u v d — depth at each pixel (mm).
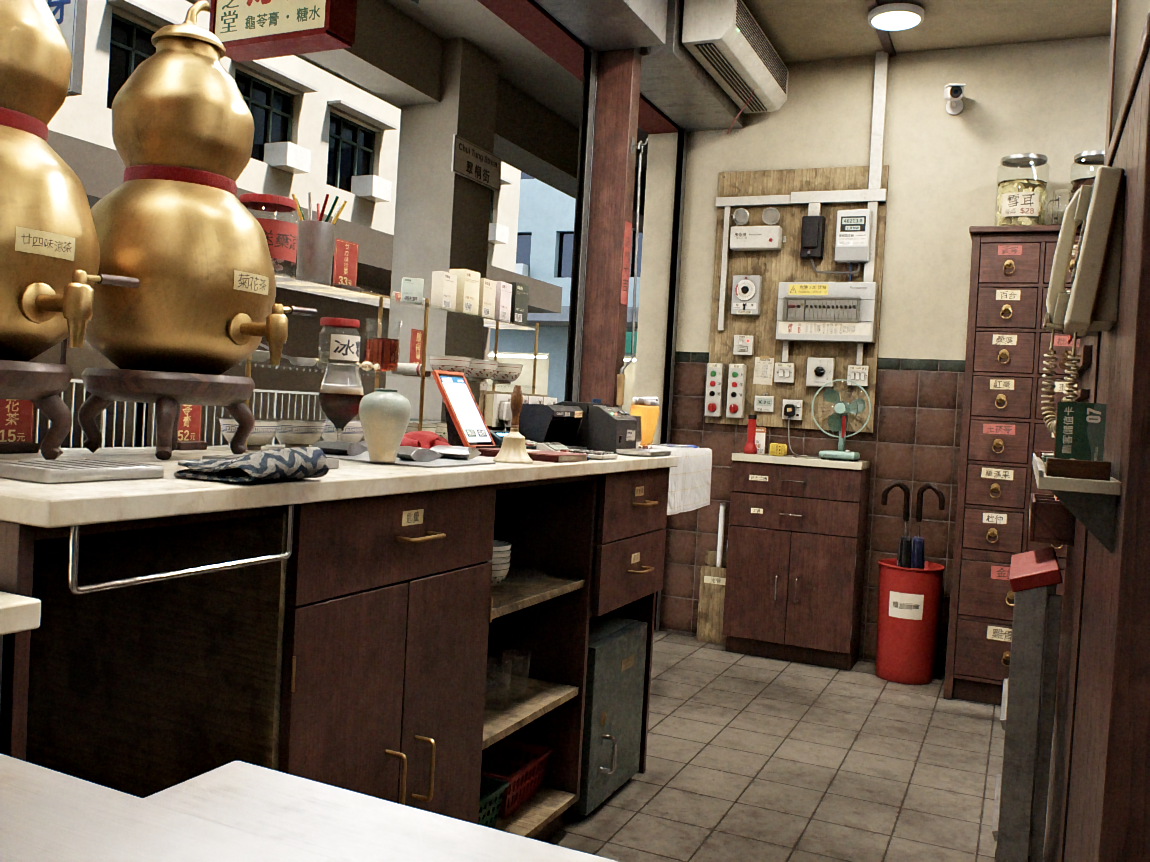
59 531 1032
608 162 3552
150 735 1452
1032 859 1951
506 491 2418
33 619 963
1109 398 1381
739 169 4428
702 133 4502
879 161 4120
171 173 1532
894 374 4142
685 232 4532
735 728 3196
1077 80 3859
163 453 1509
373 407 1701
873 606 4168
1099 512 1197
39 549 1557
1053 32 3820
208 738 1404
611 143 3548
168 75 1523
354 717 1488
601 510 2335
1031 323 3557
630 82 3519
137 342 1493
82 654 1514
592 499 2322
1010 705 1949
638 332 4623
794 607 4056
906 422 4120
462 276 2570
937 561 4063
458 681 1763
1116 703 1090
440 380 2301
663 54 3559
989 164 3993
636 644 2633
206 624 1407
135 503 1069
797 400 4256
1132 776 1083
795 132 4325
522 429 2497
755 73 3894
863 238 4113
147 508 1084
